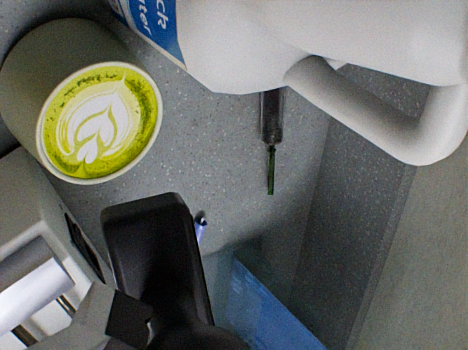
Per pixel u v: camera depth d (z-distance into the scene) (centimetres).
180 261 16.0
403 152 27.7
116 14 36.0
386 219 55.2
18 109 33.6
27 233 33.7
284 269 67.9
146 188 49.2
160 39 31.5
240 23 27.1
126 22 35.1
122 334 12.1
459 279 51.9
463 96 24.2
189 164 50.6
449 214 51.3
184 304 15.2
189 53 29.5
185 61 30.3
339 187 59.7
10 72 34.5
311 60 32.2
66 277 34.2
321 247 64.4
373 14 21.9
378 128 28.7
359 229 58.7
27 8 35.3
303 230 65.9
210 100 48.2
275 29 24.2
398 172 52.6
